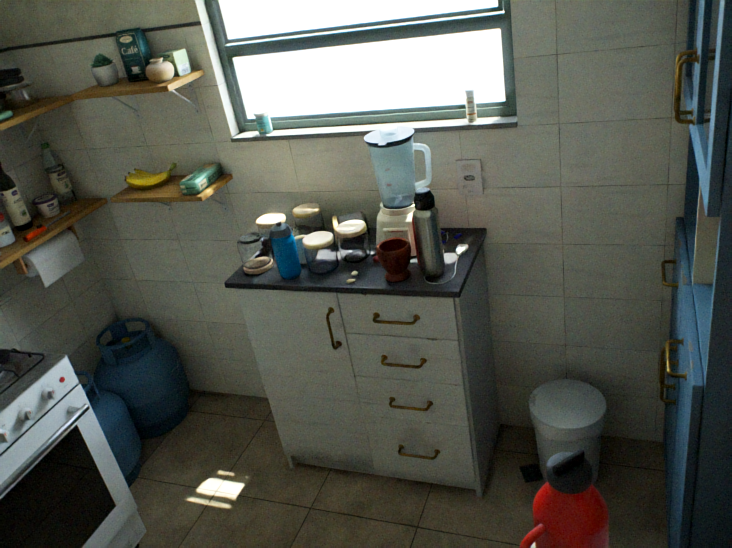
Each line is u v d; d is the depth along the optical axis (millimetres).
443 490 2333
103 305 2956
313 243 2009
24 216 2453
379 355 2084
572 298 2201
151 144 2476
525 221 2121
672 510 1764
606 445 2394
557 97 1897
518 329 2334
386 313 1991
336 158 2239
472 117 2012
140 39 2163
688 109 1554
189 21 2170
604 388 2335
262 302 2141
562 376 2370
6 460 1780
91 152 2595
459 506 2260
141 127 2452
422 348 2011
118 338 2870
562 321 2258
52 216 2562
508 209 2120
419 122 2112
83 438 2031
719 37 1002
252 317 2190
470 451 2158
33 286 2607
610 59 1800
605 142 1914
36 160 2607
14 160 2514
